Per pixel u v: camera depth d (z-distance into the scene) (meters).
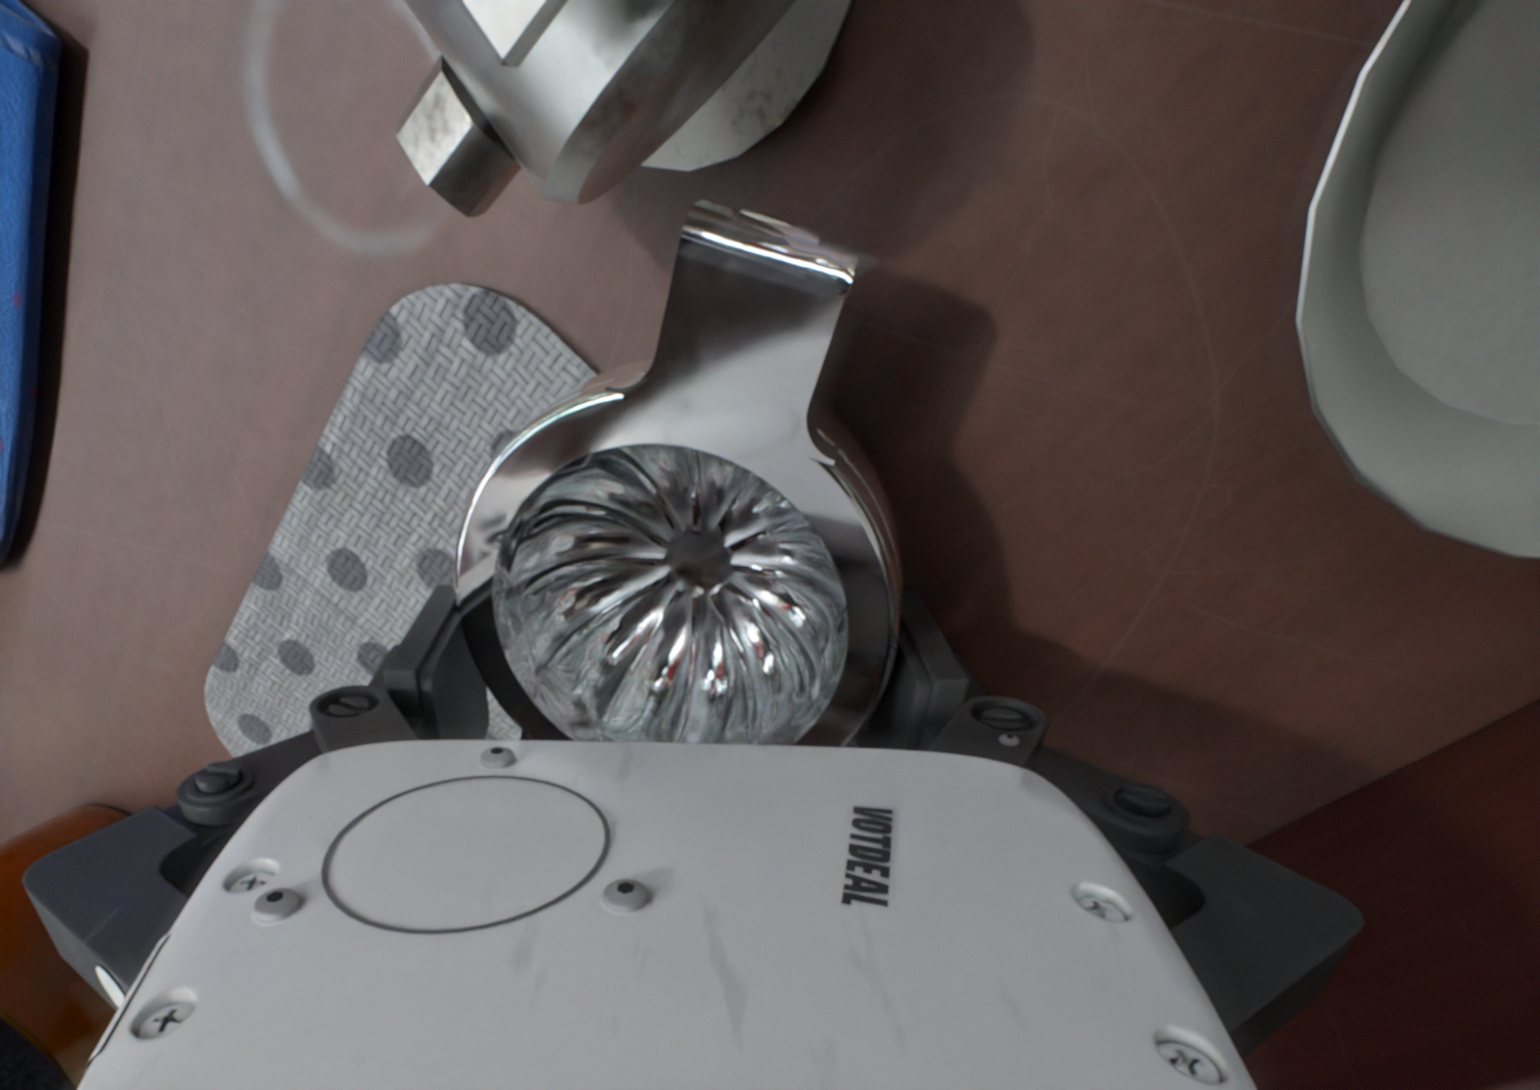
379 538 0.198
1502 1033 0.126
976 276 0.137
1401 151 0.114
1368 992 0.145
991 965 0.073
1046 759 0.128
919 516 0.163
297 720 0.243
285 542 0.206
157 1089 0.066
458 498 0.186
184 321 0.180
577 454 0.132
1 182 0.165
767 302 0.112
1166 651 0.165
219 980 0.075
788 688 0.167
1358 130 0.103
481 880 0.083
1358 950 0.151
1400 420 0.125
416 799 0.097
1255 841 0.183
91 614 0.242
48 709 0.275
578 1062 0.064
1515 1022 0.125
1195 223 0.126
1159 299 0.133
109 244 0.175
